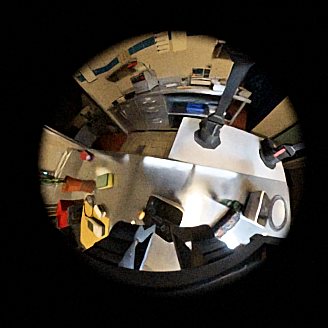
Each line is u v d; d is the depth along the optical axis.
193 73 0.540
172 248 0.129
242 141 0.371
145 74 0.504
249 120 1.370
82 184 0.267
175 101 1.121
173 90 0.572
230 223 0.117
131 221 0.172
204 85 0.575
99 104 0.699
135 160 0.255
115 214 0.185
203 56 0.358
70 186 0.196
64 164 0.282
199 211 0.163
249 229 0.108
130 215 0.180
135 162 0.251
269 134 0.901
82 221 0.175
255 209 0.101
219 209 0.155
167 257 0.118
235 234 0.115
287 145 0.140
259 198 0.105
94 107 1.264
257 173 0.277
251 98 1.376
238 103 1.805
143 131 1.649
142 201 0.195
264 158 0.288
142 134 1.607
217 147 0.382
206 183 0.189
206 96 0.905
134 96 0.729
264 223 0.087
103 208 0.197
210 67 0.451
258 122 0.850
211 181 0.188
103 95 0.689
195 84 0.614
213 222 0.144
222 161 0.346
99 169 0.278
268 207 0.099
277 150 0.204
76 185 0.234
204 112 0.863
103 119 1.138
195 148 0.400
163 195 0.194
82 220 0.178
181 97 1.053
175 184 0.202
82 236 0.142
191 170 0.210
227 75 0.475
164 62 0.504
